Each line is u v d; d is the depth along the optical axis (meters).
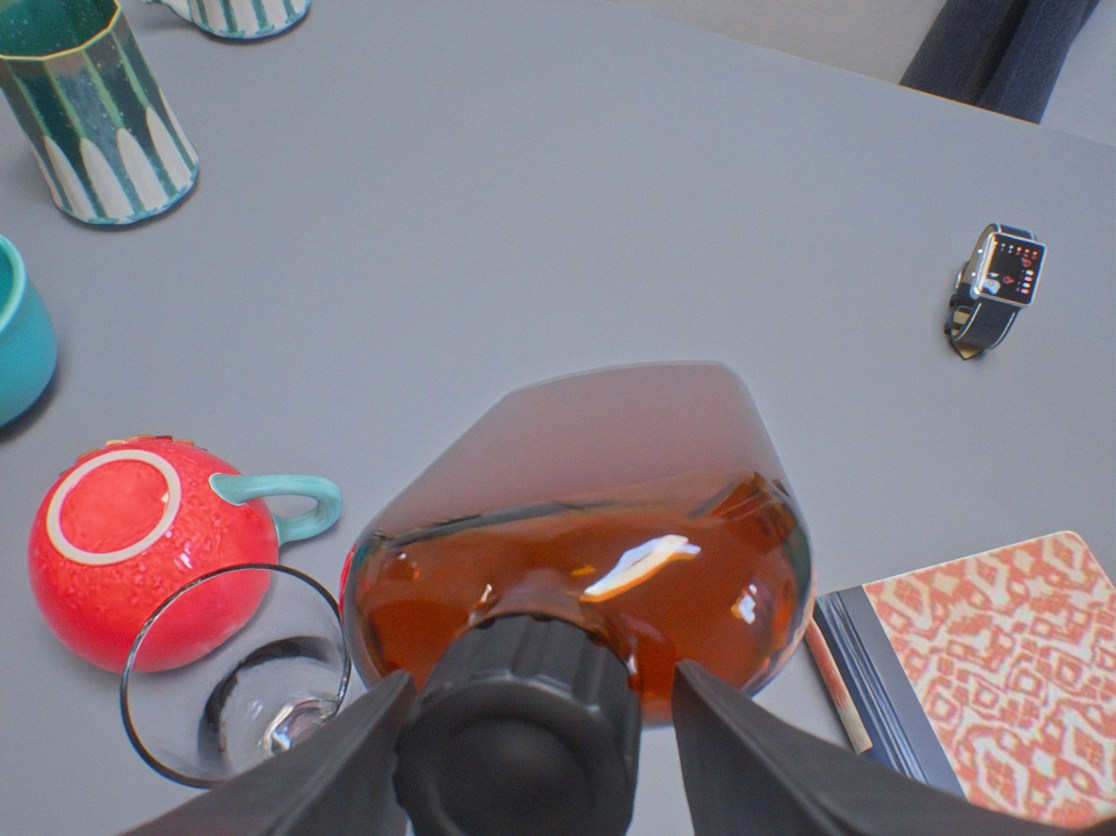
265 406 0.529
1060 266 0.601
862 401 0.537
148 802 0.407
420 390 0.537
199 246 0.601
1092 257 0.606
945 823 0.067
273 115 0.677
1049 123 1.177
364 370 0.545
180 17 0.723
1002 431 0.526
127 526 0.385
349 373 0.543
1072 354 0.559
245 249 0.600
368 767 0.105
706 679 0.122
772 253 0.604
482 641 0.122
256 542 0.421
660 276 0.591
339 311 0.571
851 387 0.543
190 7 0.717
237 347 0.553
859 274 0.595
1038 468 0.513
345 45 0.728
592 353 0.555
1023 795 0.382
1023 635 0.422
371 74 0.707
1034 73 0.966
